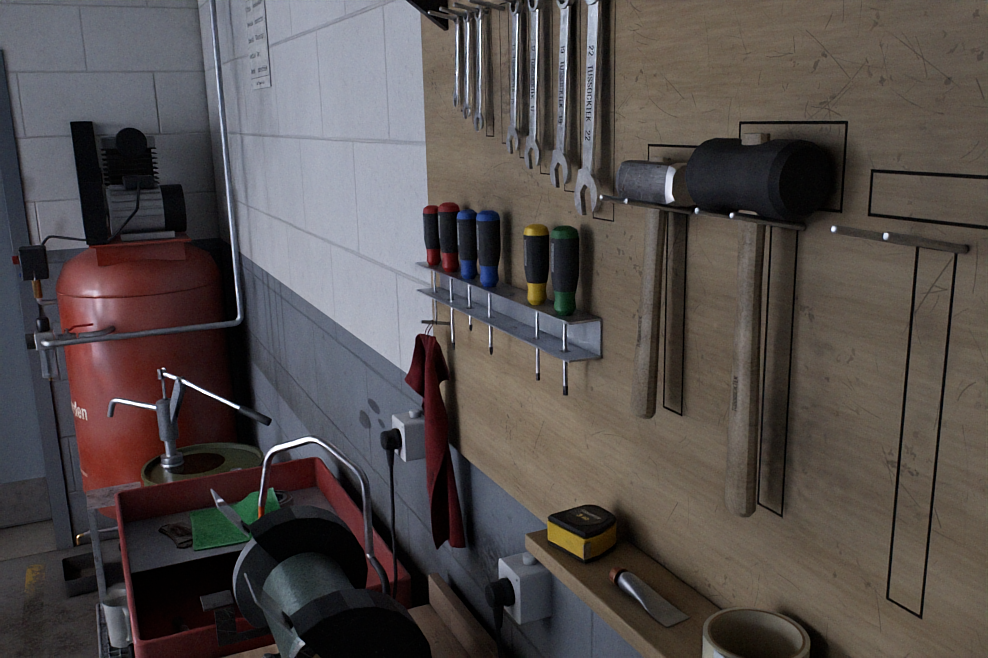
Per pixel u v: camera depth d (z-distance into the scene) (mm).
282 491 2260
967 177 596
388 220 1777
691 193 766
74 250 3698
